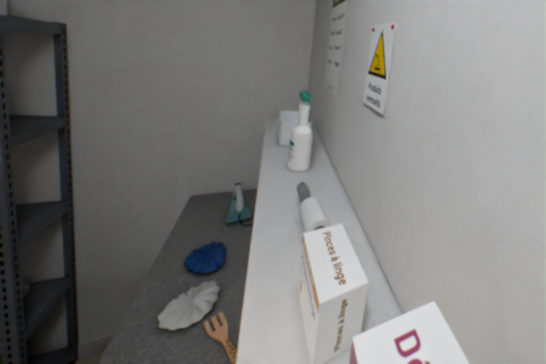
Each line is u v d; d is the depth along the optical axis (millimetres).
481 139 287
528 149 234
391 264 460
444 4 370
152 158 1357
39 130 1015
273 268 442
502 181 258
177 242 1141
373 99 586
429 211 367
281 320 361
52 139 1147
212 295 910
